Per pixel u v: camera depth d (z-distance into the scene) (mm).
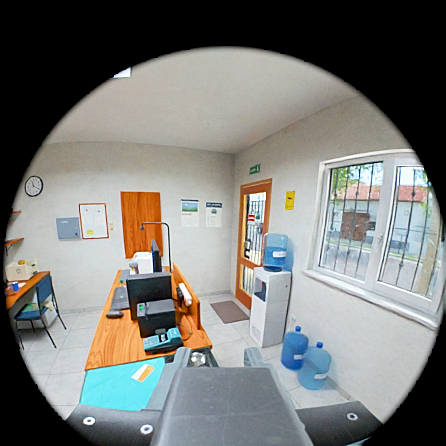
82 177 2489
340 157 1508
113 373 730
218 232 3521
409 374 1097
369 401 1384
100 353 835
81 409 59
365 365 1442
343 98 1318
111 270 2985
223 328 2728
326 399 1616
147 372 752
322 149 1661
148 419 60
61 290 2751
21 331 2227
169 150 2846
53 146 2199
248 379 53
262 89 1372
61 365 1824
